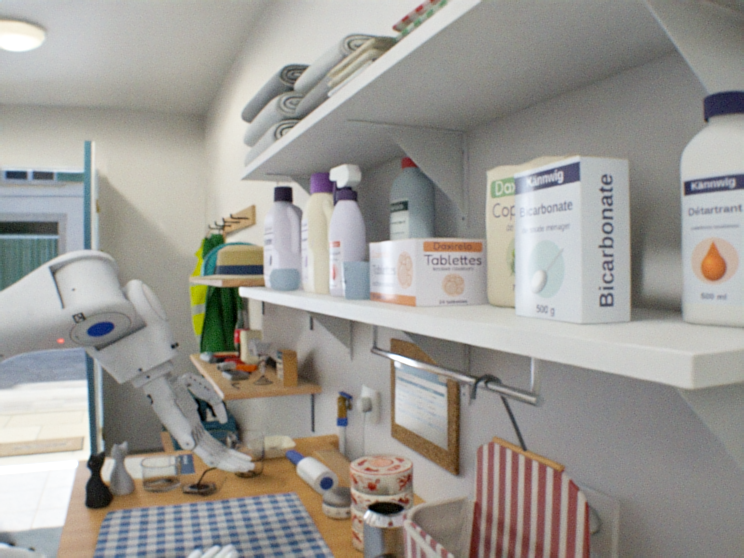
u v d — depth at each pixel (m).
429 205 0.992
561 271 0.496
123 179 3.829
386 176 1.274
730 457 0.543
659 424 0.624
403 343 1.187
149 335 0.694
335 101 0.822
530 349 0.436
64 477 3.495
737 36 0.498
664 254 0.618
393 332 1.252
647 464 0.638
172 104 3.728
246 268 1.703
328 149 1.117
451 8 0.530
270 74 2.248
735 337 0.370
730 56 0.493
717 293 0.436
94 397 2.951
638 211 0.649
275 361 2.006
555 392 0.782
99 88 3.340
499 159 0.893
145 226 3.886
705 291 0.445
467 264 0.728
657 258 0.626
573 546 0.525
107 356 0.687
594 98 0.706
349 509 1.044
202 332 2.715
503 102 0.798
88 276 0.637
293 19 1.947
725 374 0.318
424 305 0.710
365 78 0.720
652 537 0.628
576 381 0.745
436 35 0.563
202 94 3.528
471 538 0.675
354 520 0.925
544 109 0.794
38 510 2.981
